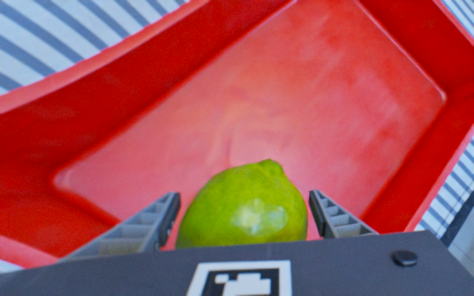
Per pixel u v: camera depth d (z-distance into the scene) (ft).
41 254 0.680
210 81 1.224
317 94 1.458
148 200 1.042
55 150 0.880
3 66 0.947
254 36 1.351
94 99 0.851
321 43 1.514
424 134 1.708
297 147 1.365
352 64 1.580
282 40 1.415
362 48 1.627
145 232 0.350
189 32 0.994
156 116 1.102
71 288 0.187
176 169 1.106
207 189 0.440
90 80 0.794
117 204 0.996
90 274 0.197
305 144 1.386
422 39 1.662
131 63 0.868
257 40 1.355
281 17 1.431
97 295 0.184
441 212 1.695
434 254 0.299
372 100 1.600
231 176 0.453
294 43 1.443
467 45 1.566
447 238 1.688
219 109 1.225
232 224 0.413
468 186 1.821
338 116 1.492
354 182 1.470
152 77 0.993
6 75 0.945
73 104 0.808
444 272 0.275
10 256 0.662
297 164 1.351
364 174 1.503
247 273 0.225
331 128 1.463
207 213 0.415
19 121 0.737
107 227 0.942
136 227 0.346
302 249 0.269
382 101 1.629
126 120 1.036
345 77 1.547
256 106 1.305
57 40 1.010
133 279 0.198
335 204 0.502
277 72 1.378
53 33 1.010
